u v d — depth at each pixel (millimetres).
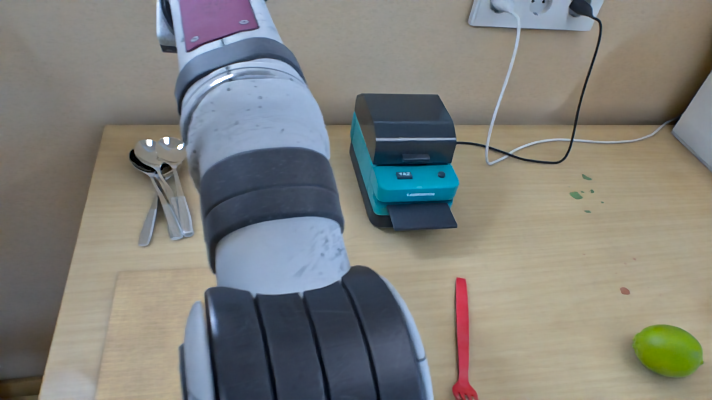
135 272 648
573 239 801
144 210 731
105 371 552
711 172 985
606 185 913
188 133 190
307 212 166
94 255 664
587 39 940
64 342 574
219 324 141
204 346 139
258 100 179
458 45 901
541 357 639
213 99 180
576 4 864
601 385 621
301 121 183
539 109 1032
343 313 148
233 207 165
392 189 710
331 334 143
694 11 941
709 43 997
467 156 922
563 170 929
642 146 1021
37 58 785
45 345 1258
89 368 556
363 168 787
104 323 597
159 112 884
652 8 921
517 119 1040
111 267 654
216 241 169
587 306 707
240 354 135
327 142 198
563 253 776
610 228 831
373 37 861
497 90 982
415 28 864
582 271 754
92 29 771
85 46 786
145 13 769
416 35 873
